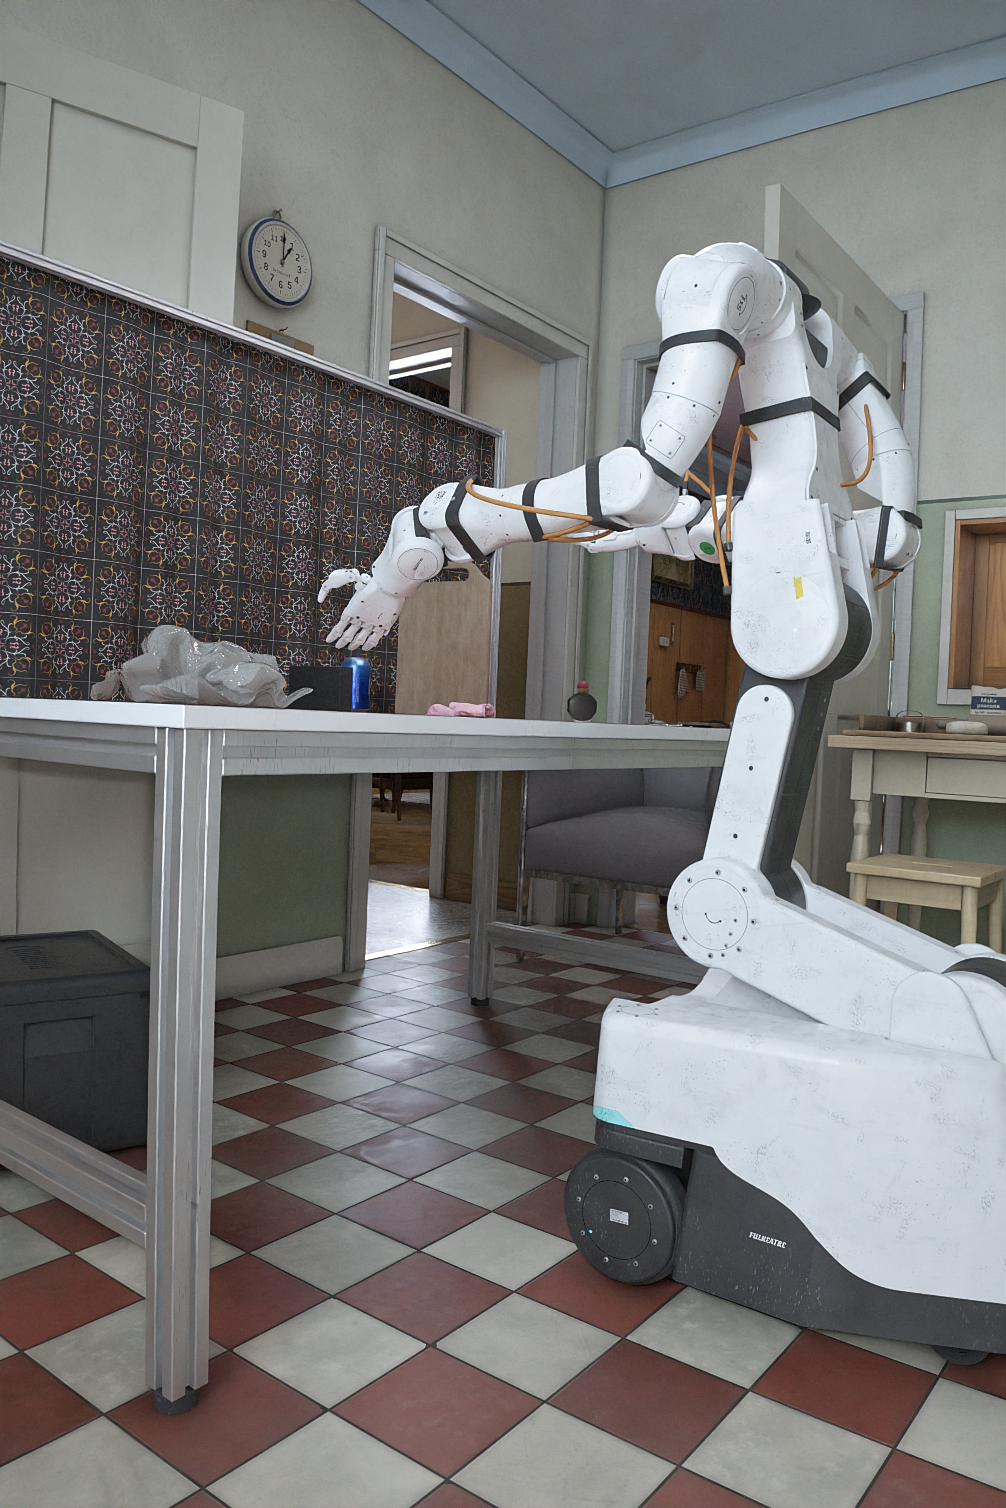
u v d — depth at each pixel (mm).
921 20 3079
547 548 4051
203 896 1125
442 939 3704
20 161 2100
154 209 2286
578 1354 1283
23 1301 1330
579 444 4000
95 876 2291
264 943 2944
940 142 3324
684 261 1367
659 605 9360
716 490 10111
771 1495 1042
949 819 3326
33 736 1296
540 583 4066
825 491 1508
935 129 3332
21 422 1852
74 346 1925
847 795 3191
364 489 2515
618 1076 1416
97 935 2069
